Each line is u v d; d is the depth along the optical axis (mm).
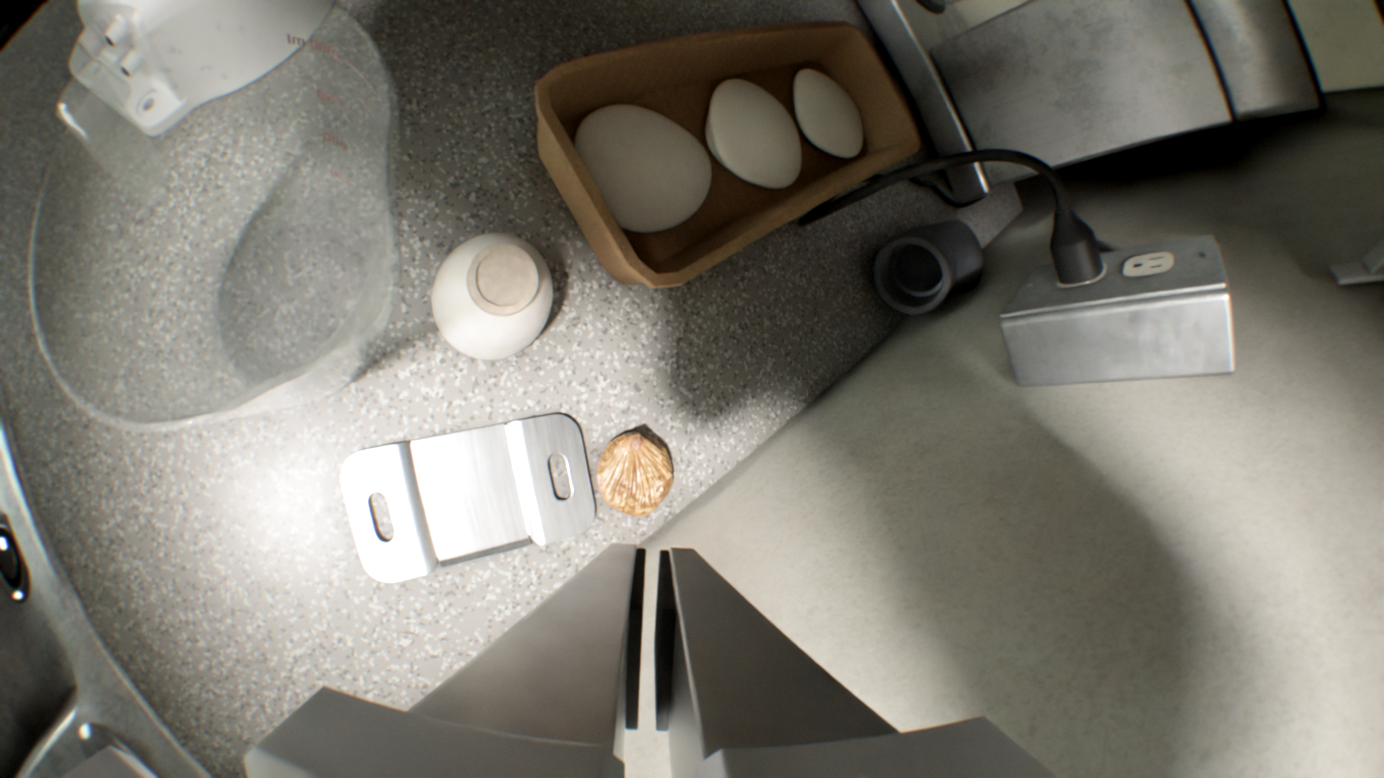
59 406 86
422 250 216
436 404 220
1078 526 139
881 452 257
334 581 183
